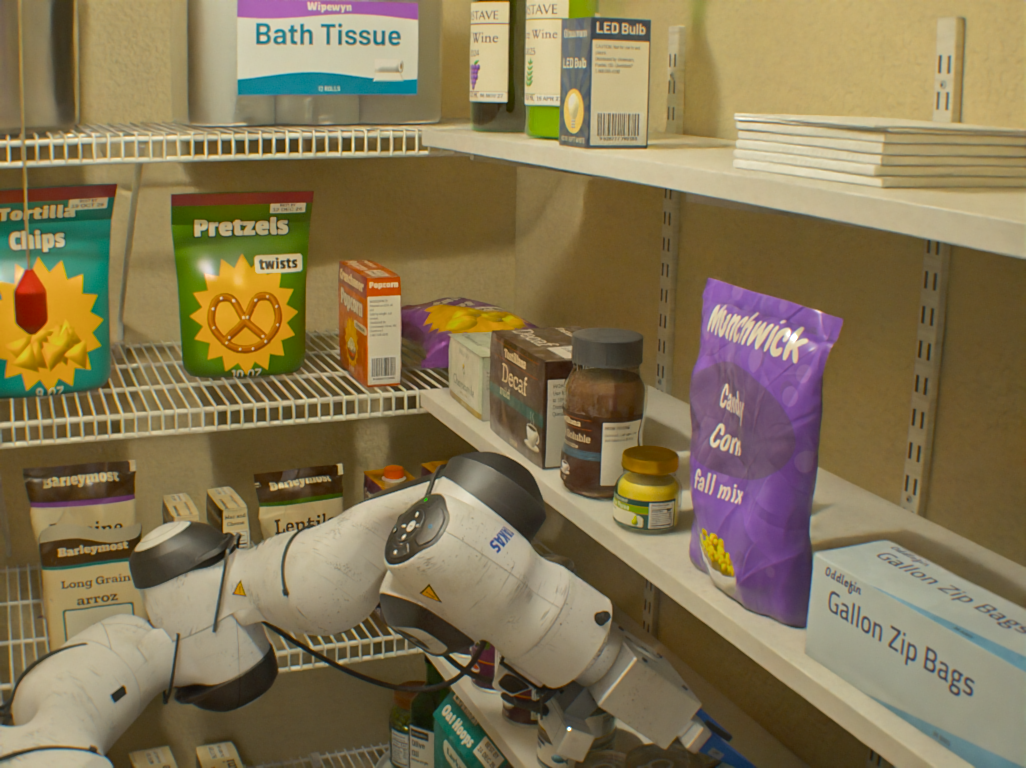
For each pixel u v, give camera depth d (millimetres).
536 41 1230
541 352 1247
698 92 1442
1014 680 650
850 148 795
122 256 1771
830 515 1110
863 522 1091
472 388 1423
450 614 965
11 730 1067
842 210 743
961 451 1067
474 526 958
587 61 1091
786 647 846
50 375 1465
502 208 1972
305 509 1691
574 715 1009
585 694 1010
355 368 1592
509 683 1032
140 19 1708
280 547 1256
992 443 1029
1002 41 979
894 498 1159
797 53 1253
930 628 715
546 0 1214
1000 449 1020
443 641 1004
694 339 1494
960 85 1030
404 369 1675
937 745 709
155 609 1294
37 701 1141
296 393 1912
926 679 719
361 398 1527
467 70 1902
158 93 1740
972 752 683
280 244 1592
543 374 1216
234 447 1894
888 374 1158
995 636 687
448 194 1934
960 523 1073
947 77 1033
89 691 1166
